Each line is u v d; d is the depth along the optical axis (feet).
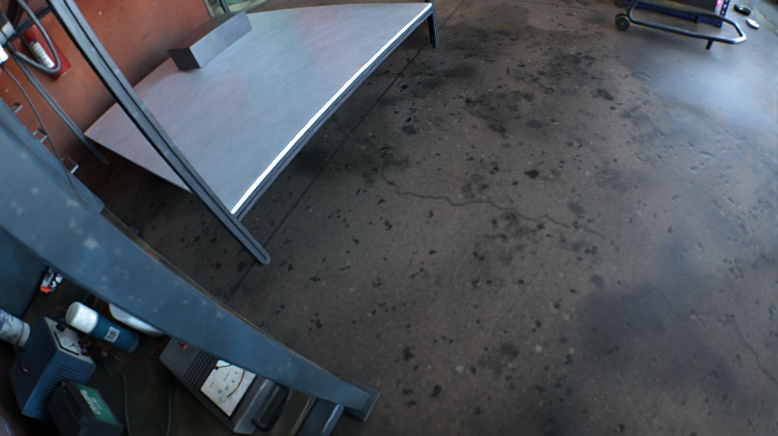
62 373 1.746
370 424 2.064
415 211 3.077
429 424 1.993
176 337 0.711
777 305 1.689
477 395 2.043
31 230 0.385
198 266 3.222
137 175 4.635
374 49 3.644
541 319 2.250
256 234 3.315
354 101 4.381
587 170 2.939
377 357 2.349
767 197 2.229
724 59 3.580
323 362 2.400
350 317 2.584
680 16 4.487
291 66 3.842
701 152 2.740
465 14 5.519
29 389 1.534
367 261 2.864
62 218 0.432
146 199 4.171
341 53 3.757
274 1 8.900
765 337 1.606
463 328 2.349
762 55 3.500
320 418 1.685
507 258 2.604
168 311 0.674
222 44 4.876
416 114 3.937
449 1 6.055
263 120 3.205
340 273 2.846
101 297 0.527
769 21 4.152
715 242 2.179
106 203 4.415
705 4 4.171
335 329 2.546
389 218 3.091
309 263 2.972
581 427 1.744
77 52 5.062
